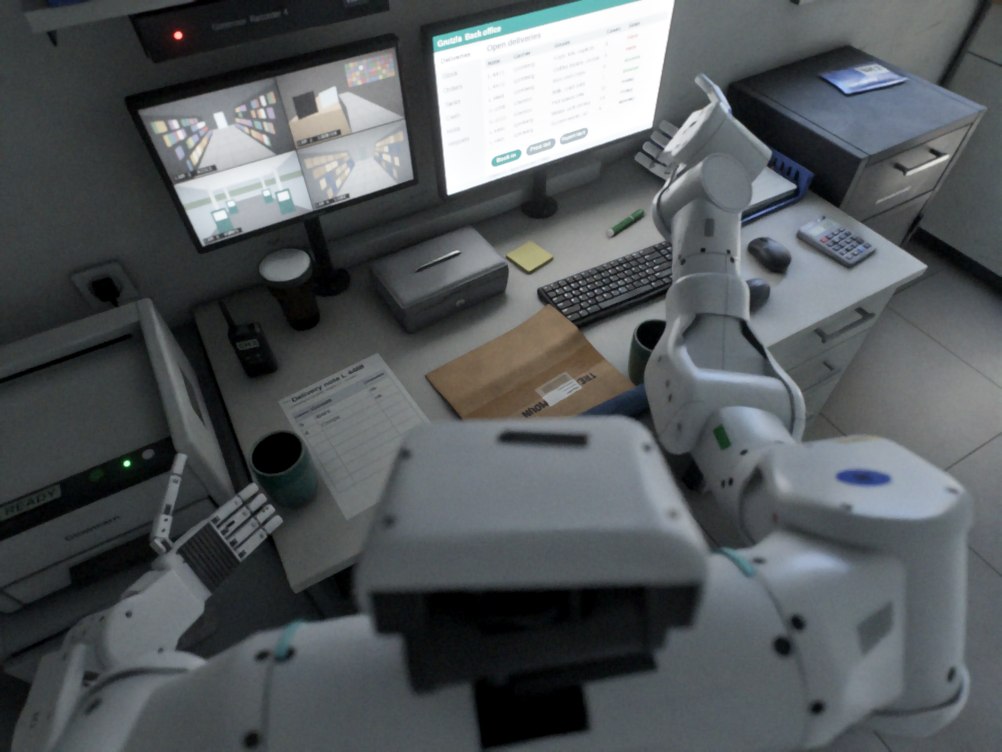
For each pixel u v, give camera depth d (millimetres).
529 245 1439
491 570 211
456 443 275
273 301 1348
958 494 350
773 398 610
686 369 618
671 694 292
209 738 281
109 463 906
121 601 674
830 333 1451
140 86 1024
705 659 298
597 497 230
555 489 236
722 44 1595
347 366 1226
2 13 882
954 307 2348
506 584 213
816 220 1466
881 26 1861
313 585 1057
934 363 2175
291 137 1061
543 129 1316
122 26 959
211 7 772
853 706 313
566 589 268
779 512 380
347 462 1085
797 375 1532
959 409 2048
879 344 2235
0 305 1145
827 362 1555
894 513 339
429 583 213
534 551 209
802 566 331
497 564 210
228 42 807
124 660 647
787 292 1341
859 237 1433
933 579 341
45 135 1004
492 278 1296
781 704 296
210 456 995
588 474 246
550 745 286
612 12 1209
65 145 1027
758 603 313
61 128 1009
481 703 463
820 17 1707
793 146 1596
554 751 286
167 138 966
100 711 338
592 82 1297
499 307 1325
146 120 935
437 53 1090
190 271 1286
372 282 1382
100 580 999
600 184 1607
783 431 578
